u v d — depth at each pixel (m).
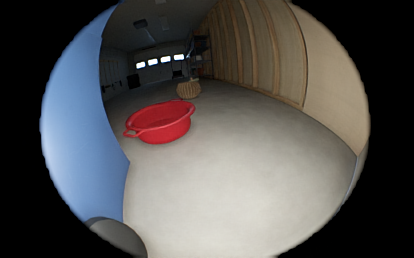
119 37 1.577
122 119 0.809
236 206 0.210
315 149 0.321
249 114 0.695
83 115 0.135
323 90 0.409
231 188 0.268
